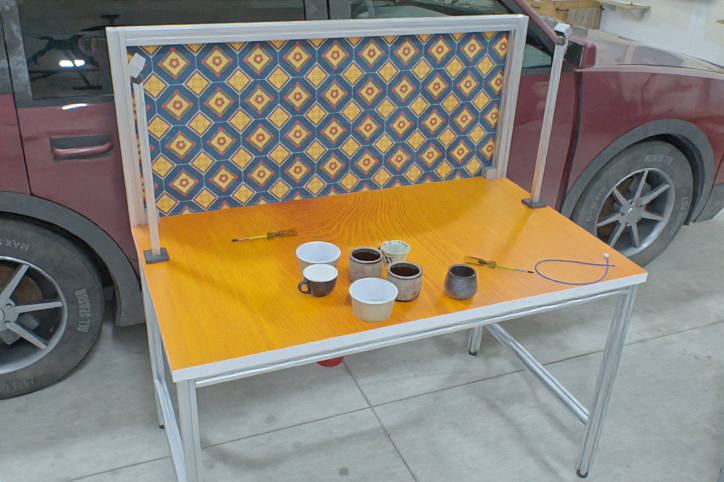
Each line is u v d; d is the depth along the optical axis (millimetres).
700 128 3172
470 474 2253
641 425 2495
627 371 2771
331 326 1615
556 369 2763
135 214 2007
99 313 2454
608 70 2866
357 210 2184
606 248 2026
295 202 2217
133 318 2536
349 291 1642
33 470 2189
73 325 2432
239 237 1988
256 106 2047
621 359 2840
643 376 2747
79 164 2176
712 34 4952
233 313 1645
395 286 1669
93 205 2245
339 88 2125
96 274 2410
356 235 2031
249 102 2034
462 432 2423
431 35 2167
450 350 2845
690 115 3107
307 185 2229
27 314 2422
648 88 2959
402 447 2347
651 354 2880
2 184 2113
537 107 2766
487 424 2465
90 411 2437
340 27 2000
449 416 2493
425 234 2056
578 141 2911
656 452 2378
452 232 2075
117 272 2388
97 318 2458
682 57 3461
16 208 2152
